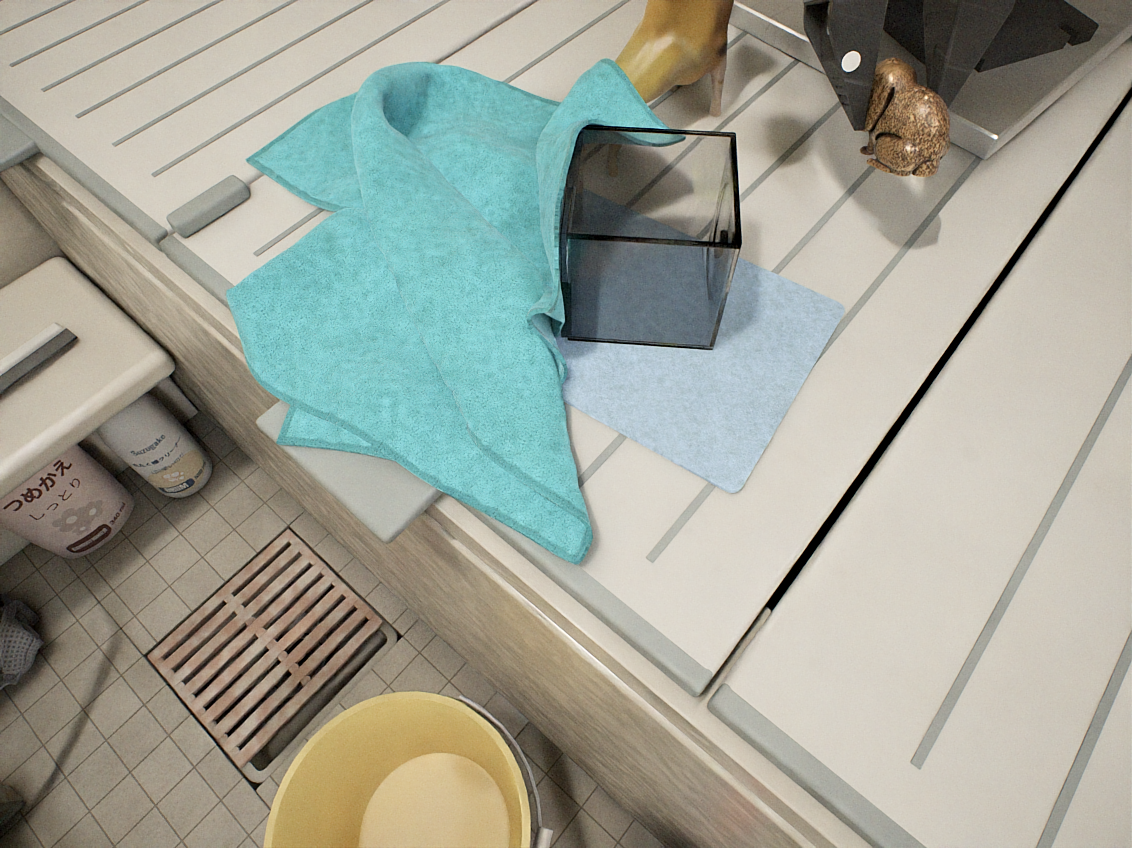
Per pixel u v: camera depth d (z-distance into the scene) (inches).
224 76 20.17
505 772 25.74
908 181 17.45
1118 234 16.43
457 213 15.84
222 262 16.38
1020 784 10.59
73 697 32.63
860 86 13.28
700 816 17.16
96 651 33.70
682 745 12.91
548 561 12.52
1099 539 12.57
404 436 13.49
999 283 30.24
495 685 30.95
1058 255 16.11
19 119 19.30
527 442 13.04
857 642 11.71
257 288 14.34
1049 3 19.61
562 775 30.68
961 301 15.44
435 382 14.17
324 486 13.50
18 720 32.15
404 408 13.61
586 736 21.54
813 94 19.30
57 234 27.71
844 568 12.37
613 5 21.74
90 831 29.82
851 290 15.64
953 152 17.99
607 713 16.07
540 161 14.55
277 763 31.40
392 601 34.77
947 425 13.83
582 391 14.23
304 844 25.01
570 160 13.20
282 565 35.85
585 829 29.60
